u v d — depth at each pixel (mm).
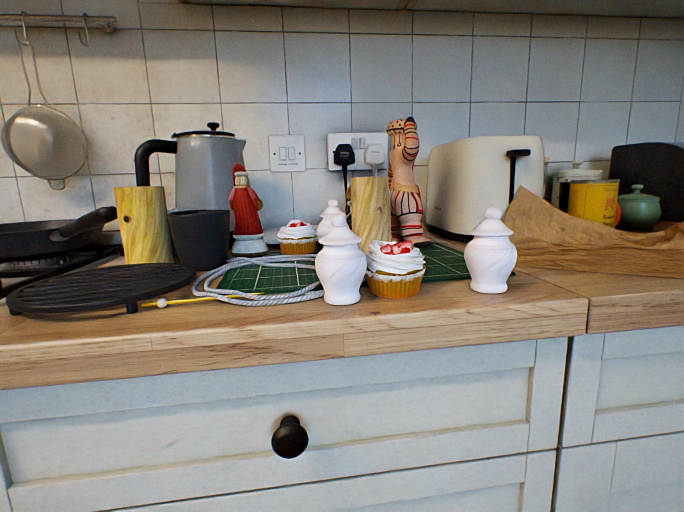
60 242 617
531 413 396
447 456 392
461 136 924
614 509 451
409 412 384
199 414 352
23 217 823
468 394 389
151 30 786
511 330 349
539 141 638
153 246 507
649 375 418
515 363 380
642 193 747
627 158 859
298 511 380
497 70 904
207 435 357
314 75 848
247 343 315
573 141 968
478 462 399
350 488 383
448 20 865
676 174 752
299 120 863
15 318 349
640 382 418
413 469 391
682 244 557
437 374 370
